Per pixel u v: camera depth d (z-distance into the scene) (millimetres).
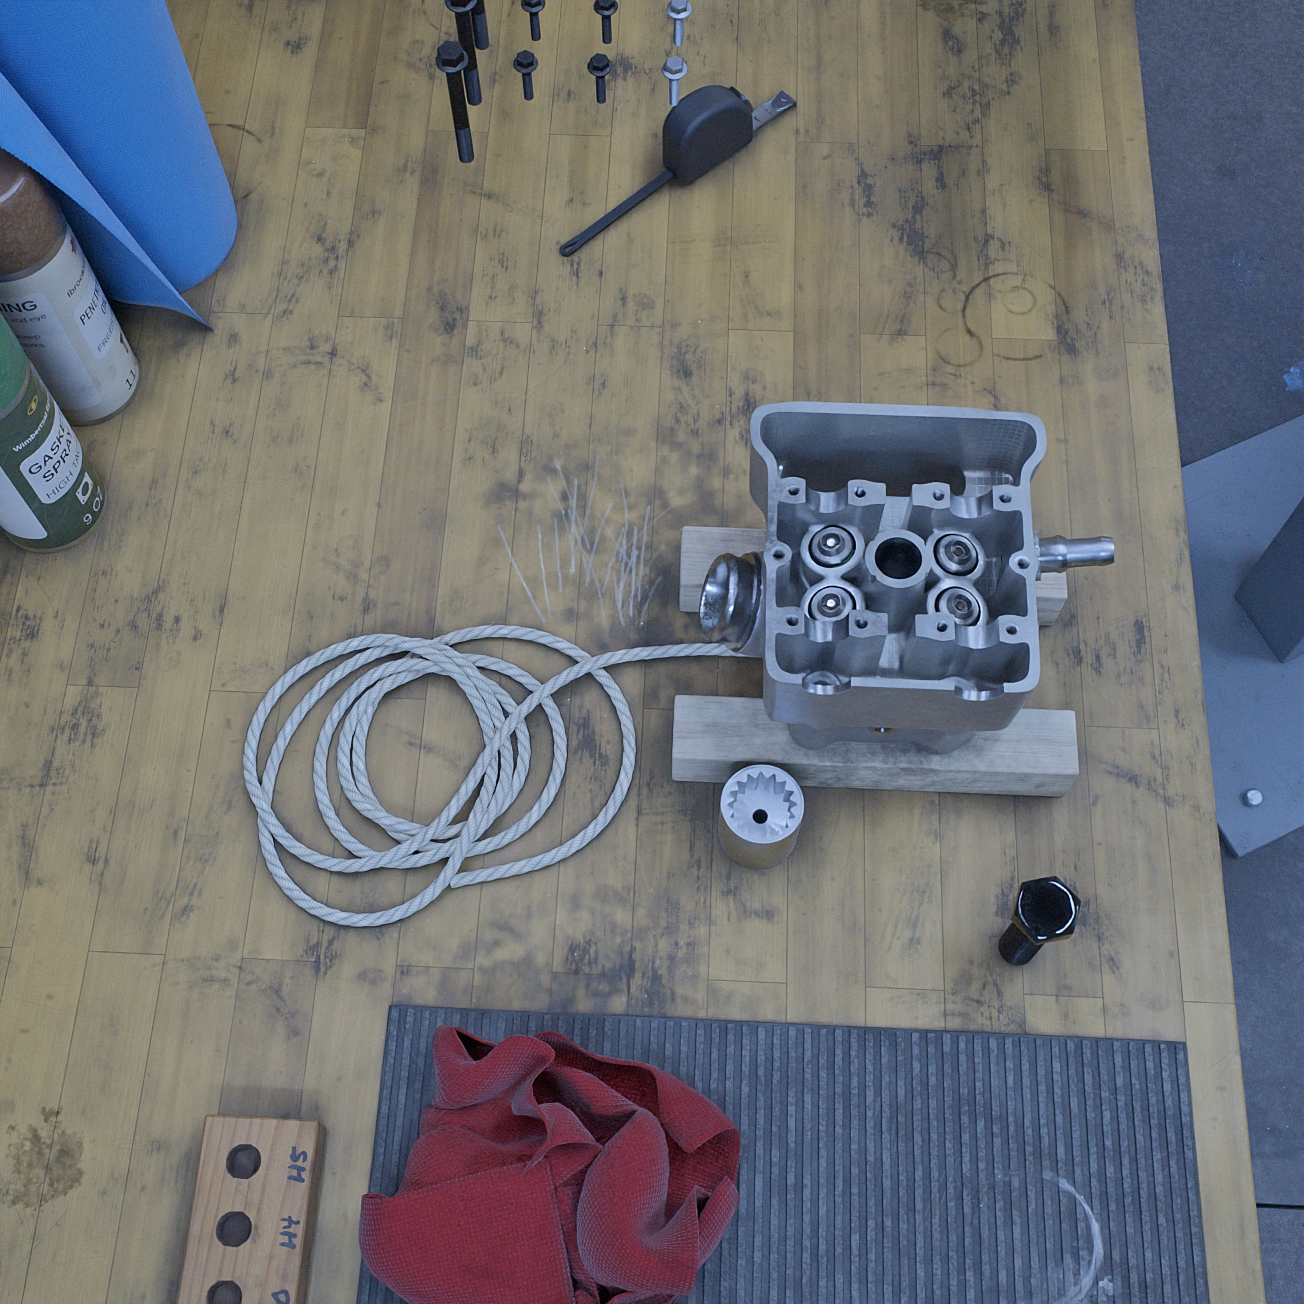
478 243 1090
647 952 892
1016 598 841
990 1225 829
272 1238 812
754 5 1174
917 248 1084
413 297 1073
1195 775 930
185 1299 801
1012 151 1117
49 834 924
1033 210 1096
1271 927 1808
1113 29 1161
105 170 960
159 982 888
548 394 1041
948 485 847
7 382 865
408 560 993
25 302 921
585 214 1099
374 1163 845
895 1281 818
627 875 910
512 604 980
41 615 980
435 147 1124
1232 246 2190
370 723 949
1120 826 918
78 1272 828
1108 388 1037
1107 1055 863
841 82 1144
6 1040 876
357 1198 841
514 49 1160
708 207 1100
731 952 891
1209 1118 852
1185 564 985
